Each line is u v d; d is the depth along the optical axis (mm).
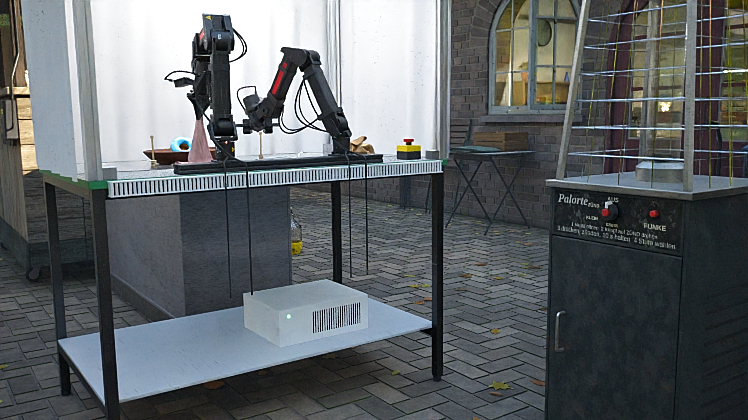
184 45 2816
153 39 2740
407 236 6012
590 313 2041
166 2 2757
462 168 7145
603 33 5585
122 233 3926
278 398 2609
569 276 2094
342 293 2698
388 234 6119
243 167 2161
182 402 2579
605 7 5547
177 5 2787
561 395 2165
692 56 1750
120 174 2102
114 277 4195
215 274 3187
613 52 5532
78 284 4444
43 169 2336
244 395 2635
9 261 5181
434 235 2663
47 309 3857
